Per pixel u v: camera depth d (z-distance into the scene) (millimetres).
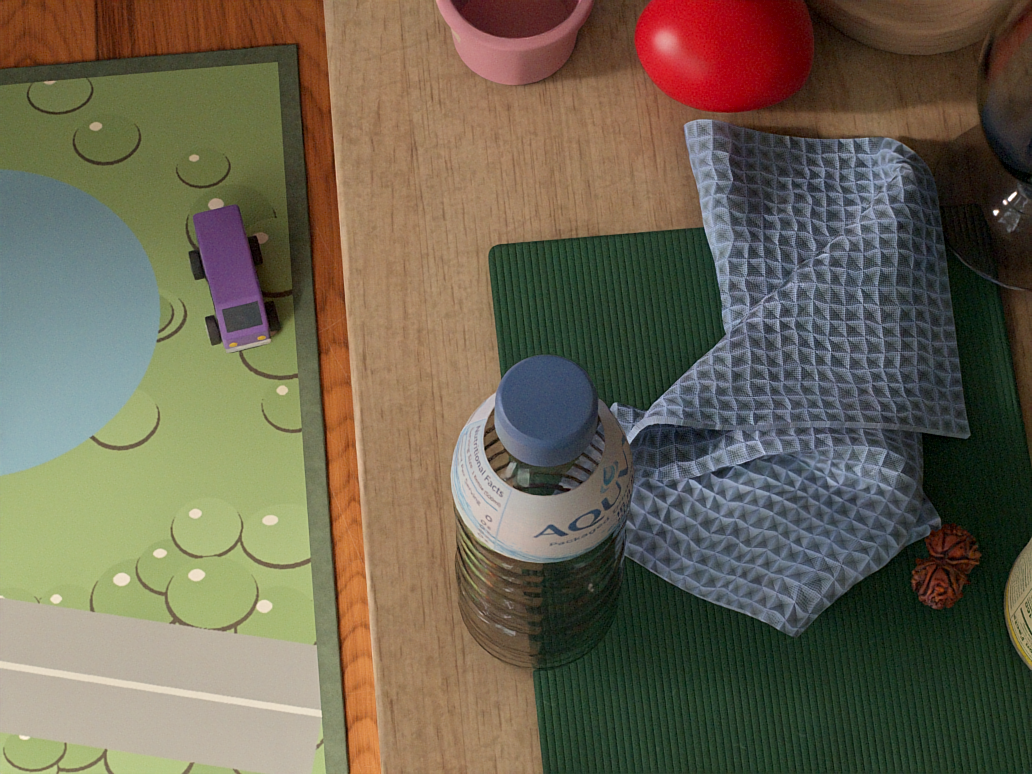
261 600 1969
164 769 1923
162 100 2117
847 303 1179
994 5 1234
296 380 2031
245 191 2088
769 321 1171
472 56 1230
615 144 1234
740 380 1160
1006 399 1183
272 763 1925
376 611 1154
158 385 2030
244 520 1991
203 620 1964
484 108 1241
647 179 1227
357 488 2005
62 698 1943
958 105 1240
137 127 2109
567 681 1138
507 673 1144
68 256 2069
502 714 1137
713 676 1139
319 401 2025
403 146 1234
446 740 1134
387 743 1133
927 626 1146
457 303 1206
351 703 1945
